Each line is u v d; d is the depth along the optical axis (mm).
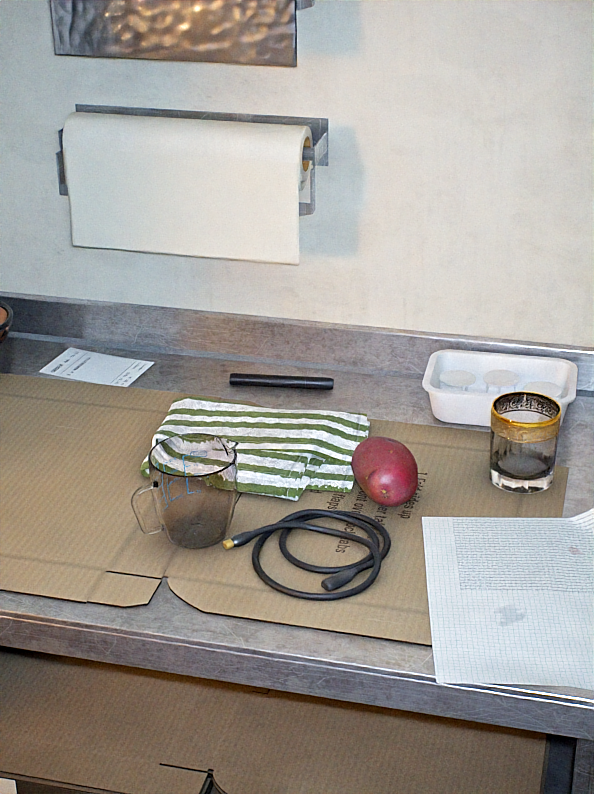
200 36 1518
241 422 1557
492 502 1447
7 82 1698
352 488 1476
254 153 1567
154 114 1665
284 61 1507
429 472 1505
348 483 1472
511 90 1543
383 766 1558
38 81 1686
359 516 1414
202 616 1276
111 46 1551
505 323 1677
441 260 1660
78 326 1819
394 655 1221
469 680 1176
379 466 1403
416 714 1637
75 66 1665
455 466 1516
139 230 1651
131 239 1660
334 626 1255
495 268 1647
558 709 1167
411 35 1543
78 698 1671
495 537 1385
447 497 1457
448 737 1600
